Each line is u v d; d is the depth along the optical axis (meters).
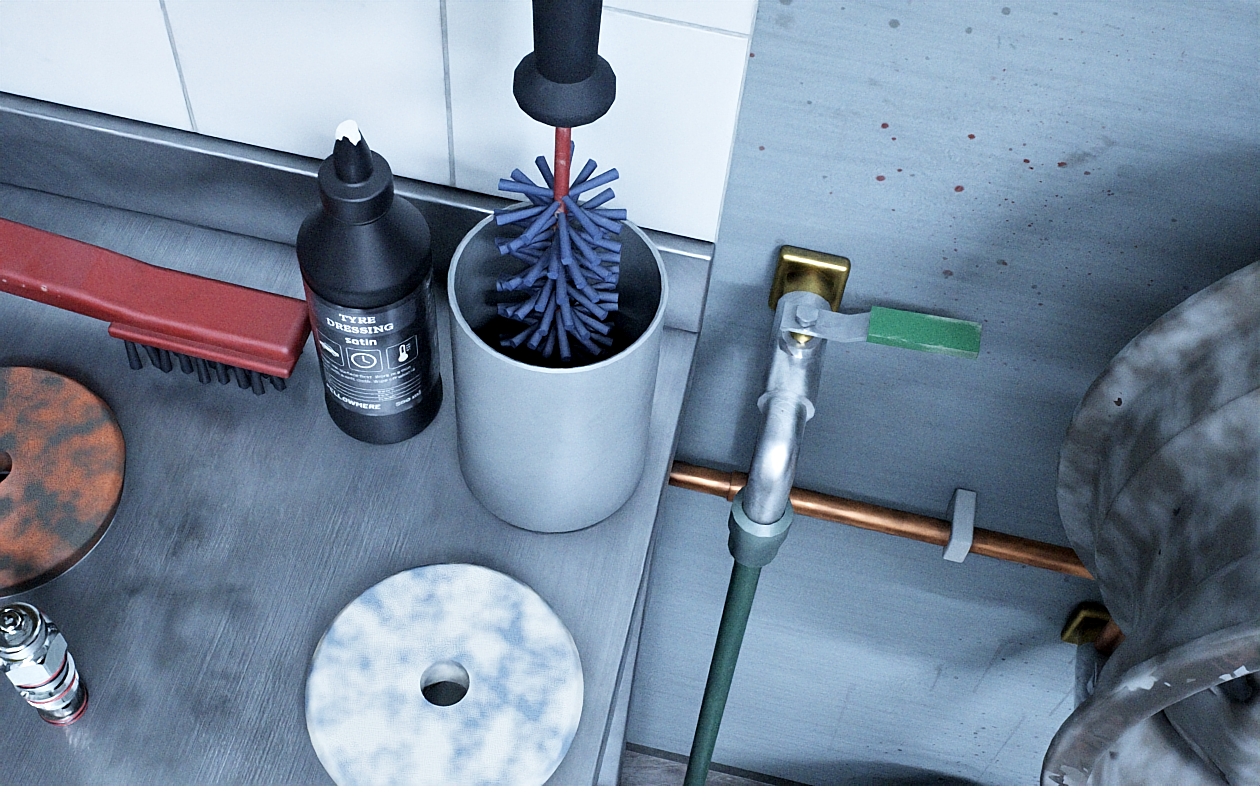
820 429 0.939
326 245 0.684
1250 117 0.666
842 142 0.733
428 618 0.717
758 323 0.865
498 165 0.792
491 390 0.683
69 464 0.752
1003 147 0.713
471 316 0.742
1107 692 0.519
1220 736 0.591
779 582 1.115
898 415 0.909
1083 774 0.569
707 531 1.076
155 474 0.783
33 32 0.786
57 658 0.654
